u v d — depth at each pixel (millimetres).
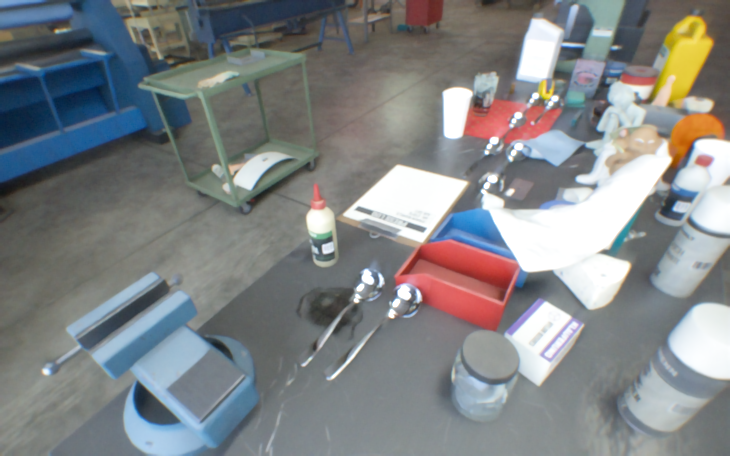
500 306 572
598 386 535
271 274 754
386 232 836
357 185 2739
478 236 808
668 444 471
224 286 1988
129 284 2038
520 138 1183
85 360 1666
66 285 2058
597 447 473
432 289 641
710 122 895
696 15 1256
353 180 2800
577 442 479
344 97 4311
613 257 707
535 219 746
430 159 1108
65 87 3234
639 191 587
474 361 457
